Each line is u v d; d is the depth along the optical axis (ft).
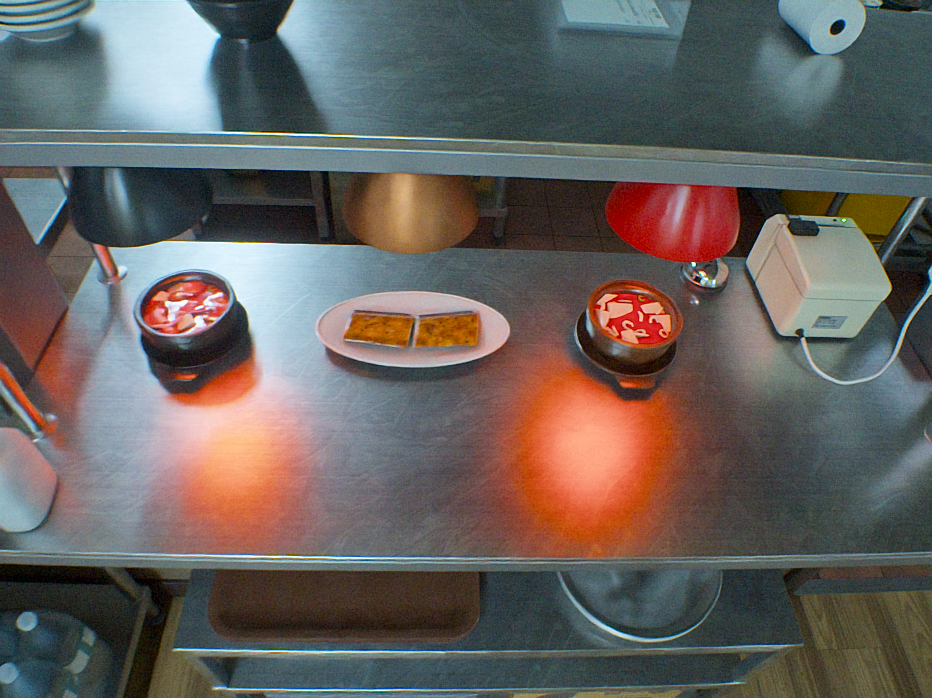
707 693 4.284
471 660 3.938
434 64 1.972
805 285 3.165
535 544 2.603
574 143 1.716
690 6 2.428
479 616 3.347
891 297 8.372
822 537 2.685
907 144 1.835
